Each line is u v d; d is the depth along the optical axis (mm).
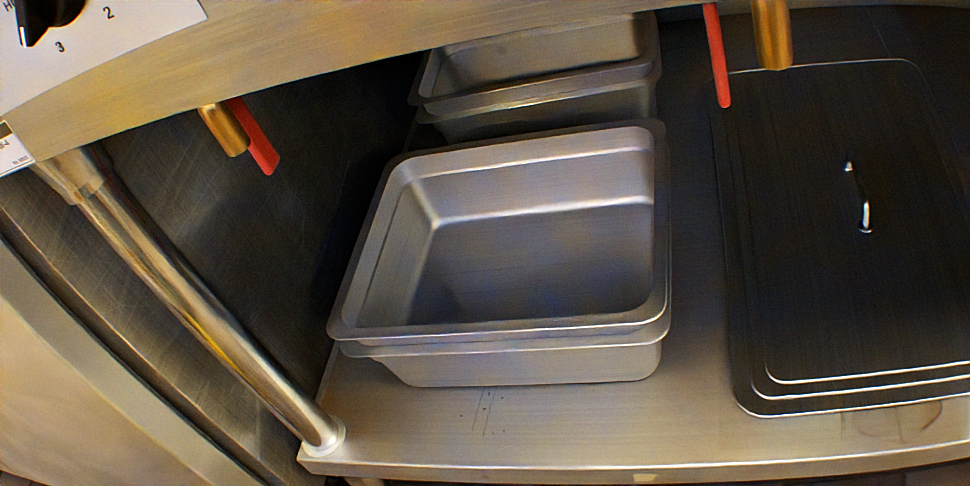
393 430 742
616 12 267
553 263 777
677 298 730
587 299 730
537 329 600
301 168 867
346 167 970
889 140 750
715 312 703
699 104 915
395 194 820
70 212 529
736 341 666
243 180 759
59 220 517
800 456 575
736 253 733
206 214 698
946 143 721
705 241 766
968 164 696
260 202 786
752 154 810
